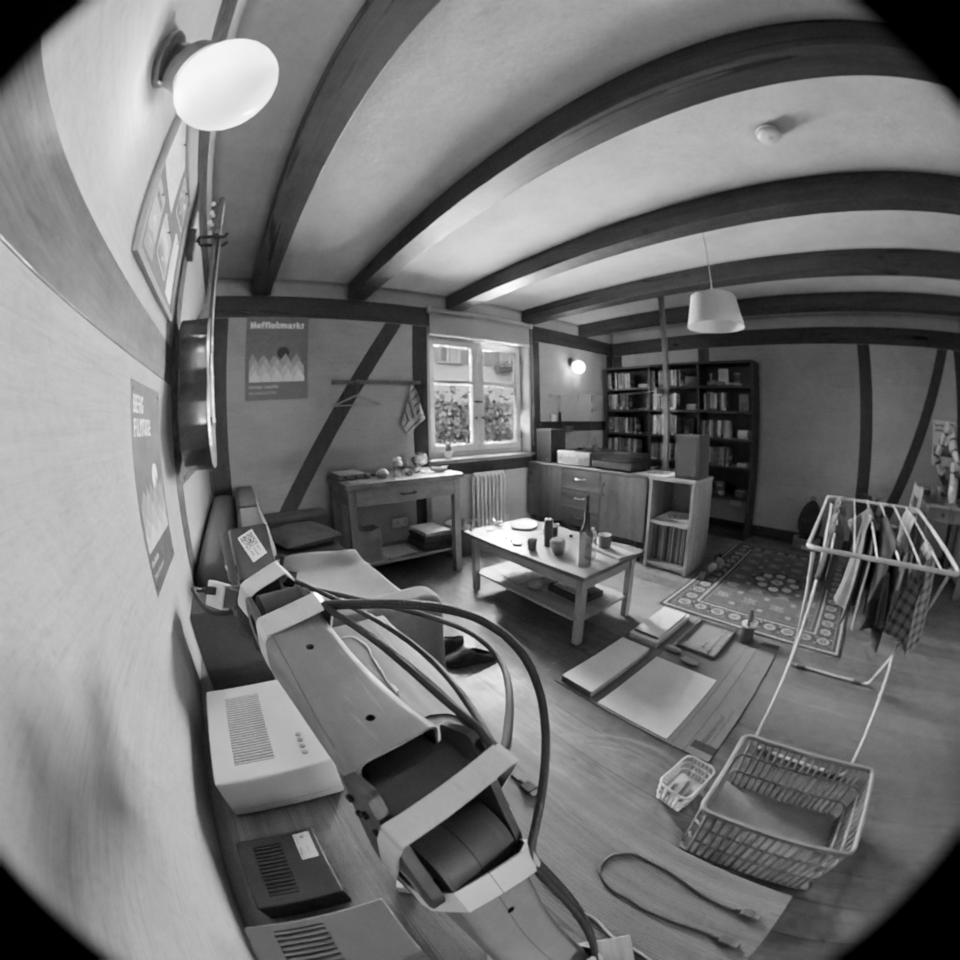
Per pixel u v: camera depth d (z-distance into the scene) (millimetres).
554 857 360
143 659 384
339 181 1402
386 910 200
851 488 2527
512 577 2621
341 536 3032
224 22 255
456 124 1070
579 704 1477
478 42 629
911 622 531
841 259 1366
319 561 1975
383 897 284
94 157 156
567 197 1624
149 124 253
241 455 2567
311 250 2131
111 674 259
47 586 177
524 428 4217
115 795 143
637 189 1451
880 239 1007
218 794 410
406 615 1309
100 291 301
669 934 166
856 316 2221
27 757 61
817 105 449
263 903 201
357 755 171
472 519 3844
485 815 175
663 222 1603
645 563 3033
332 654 264
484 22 539
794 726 980
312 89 759
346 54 551
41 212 109
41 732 92
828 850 265
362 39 503
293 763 453
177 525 909
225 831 334
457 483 3058
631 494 3116
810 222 1233
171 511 846
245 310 2434
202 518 1581
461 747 193
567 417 4491
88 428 315
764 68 376
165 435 839
